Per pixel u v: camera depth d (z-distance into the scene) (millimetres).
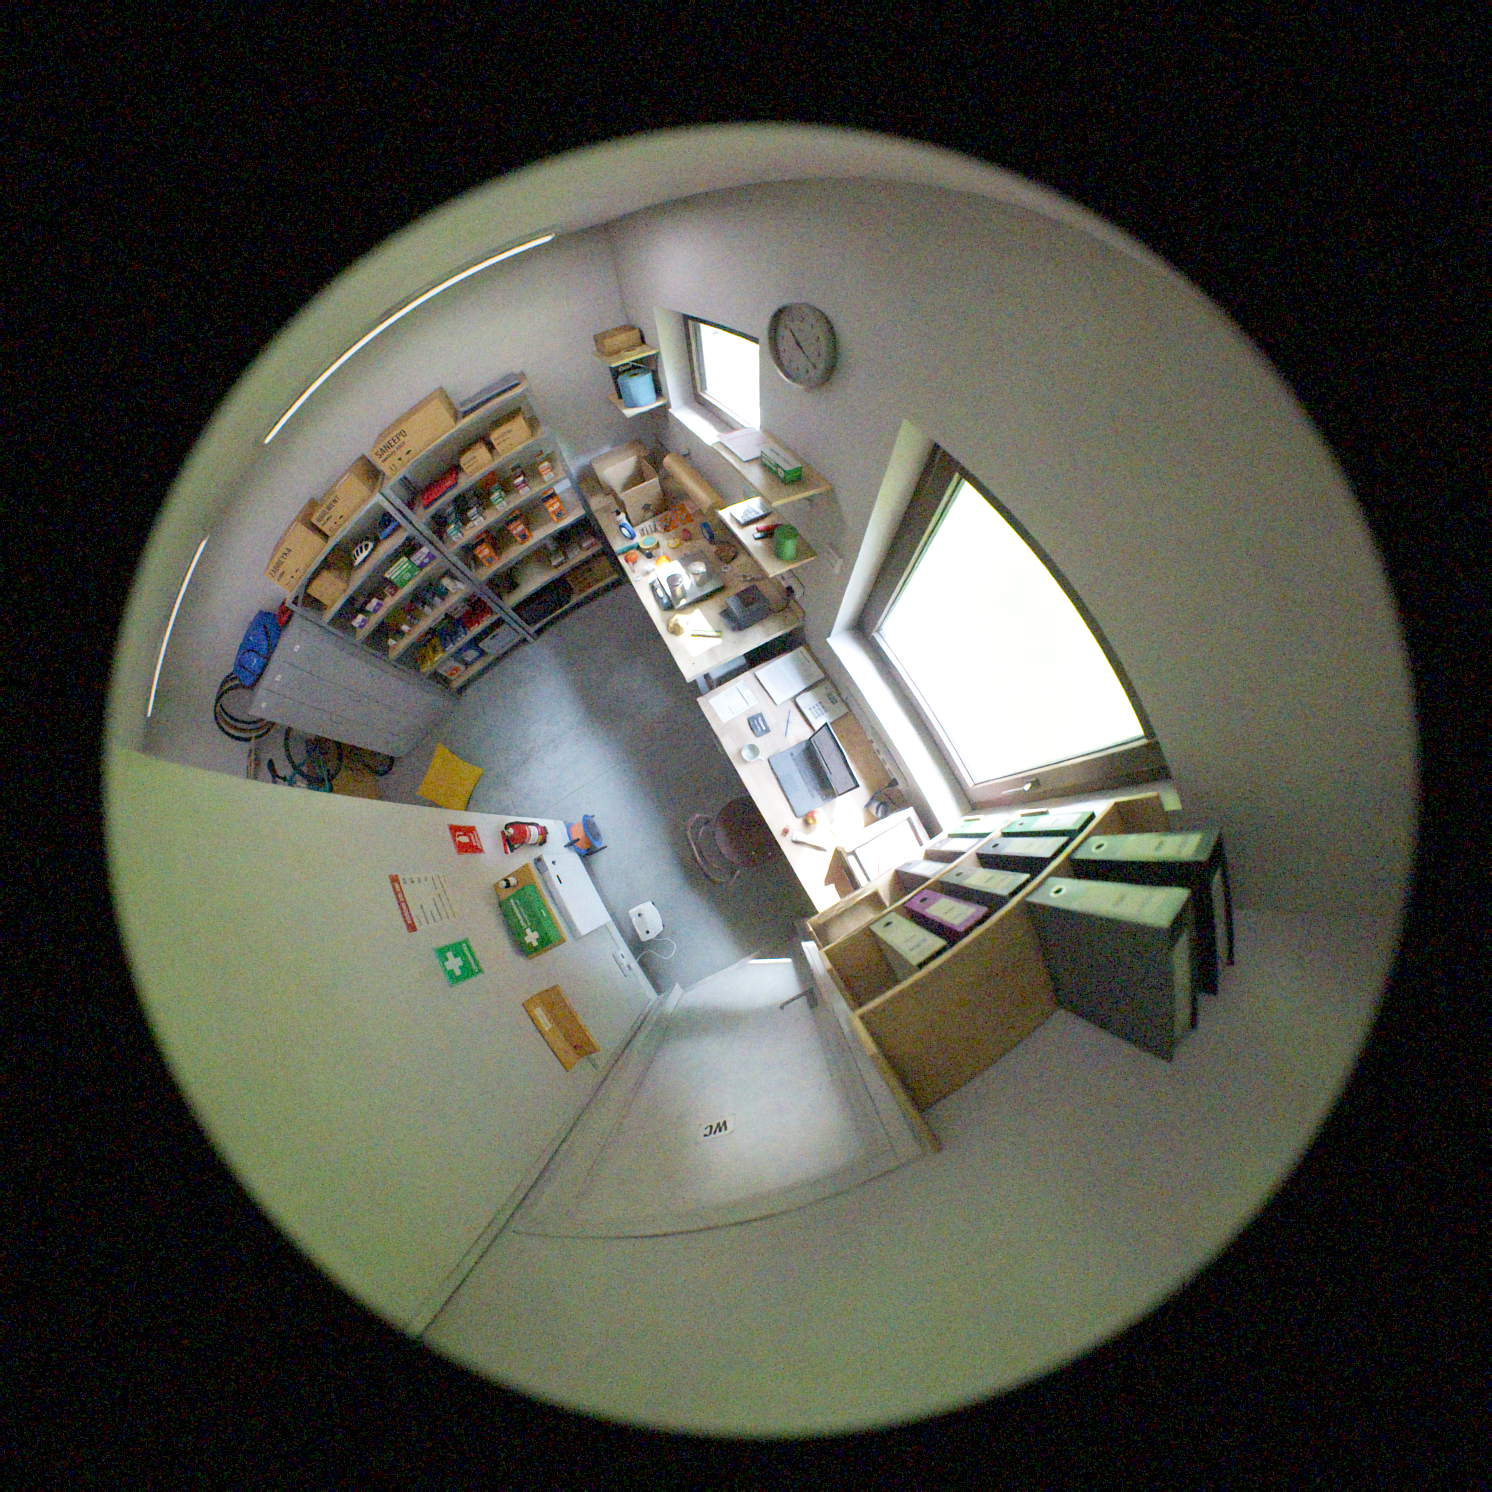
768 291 426
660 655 2734
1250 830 269
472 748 2638
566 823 2505
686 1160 706
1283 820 191
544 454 1490
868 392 556
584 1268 252
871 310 339
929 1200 300
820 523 1141
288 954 344
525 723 2665
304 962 386
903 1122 501
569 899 1863
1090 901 419
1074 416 254
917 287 227
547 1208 457
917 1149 417
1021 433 363
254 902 291
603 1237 355
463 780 2486
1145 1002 292
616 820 2566
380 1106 354
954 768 1479
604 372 1261
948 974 553
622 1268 266
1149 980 285
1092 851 529
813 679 1900
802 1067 994
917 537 932
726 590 1833
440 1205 263
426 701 2322
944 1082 520
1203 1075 154
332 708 1555
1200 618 269
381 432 676
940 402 443
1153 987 277
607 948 2091
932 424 504
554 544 2276
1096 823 588
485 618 2227
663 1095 1130
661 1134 868
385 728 2165
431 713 2471
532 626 2636
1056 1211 155
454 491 1204
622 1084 1192
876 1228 285
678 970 2424
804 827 1819
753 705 1900
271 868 384
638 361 1189
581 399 1376
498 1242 276
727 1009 1776
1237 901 304
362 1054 411
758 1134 743
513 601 2261
